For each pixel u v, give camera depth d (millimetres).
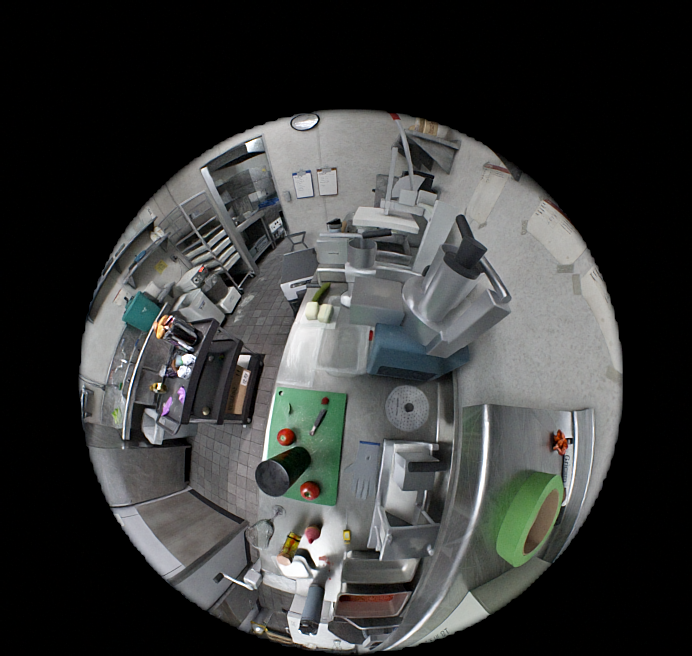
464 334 193
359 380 559
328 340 608
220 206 742
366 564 344
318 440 487
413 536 255
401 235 647
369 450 480
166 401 610
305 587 289
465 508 81
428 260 525
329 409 517
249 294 1935
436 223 346
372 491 438
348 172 644
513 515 55
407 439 497
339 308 658
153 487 552
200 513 804
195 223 785
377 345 330
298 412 514
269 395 1467
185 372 604
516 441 81
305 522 406
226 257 1321
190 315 1198
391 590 241
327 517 416
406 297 273
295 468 328
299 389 537
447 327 253
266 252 2361
